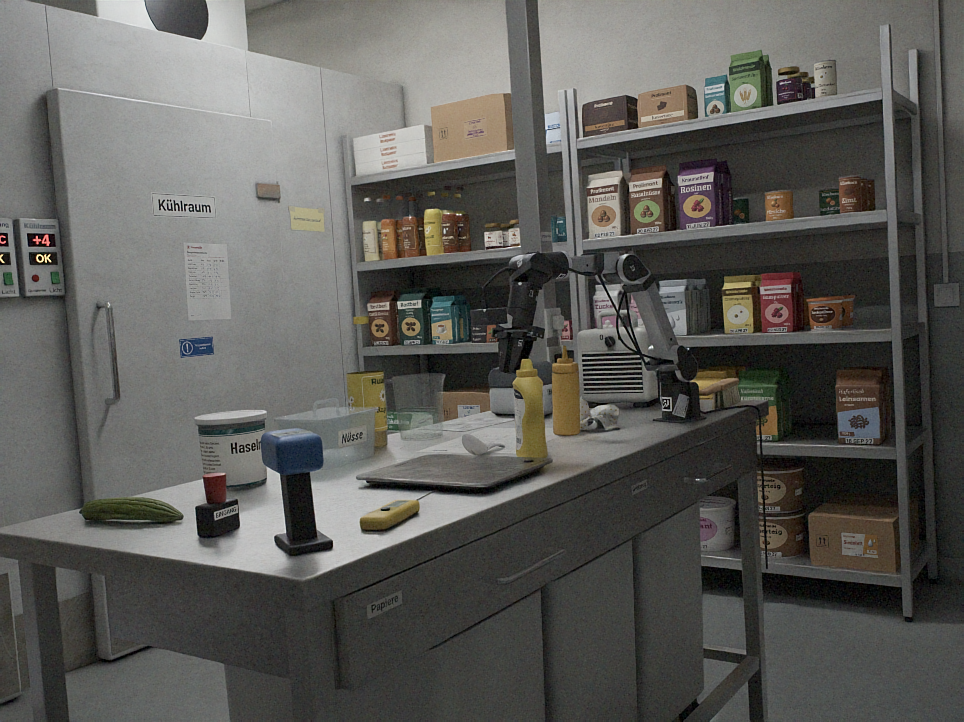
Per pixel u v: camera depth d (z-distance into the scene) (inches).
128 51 141.10
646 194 146.18
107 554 52.77
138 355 137.65
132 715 115.40
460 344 166.68
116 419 134.52
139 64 142.61
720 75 156.73
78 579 132.96
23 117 127.65
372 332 179.70
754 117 134.57
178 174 143.95
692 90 143.77
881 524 130.96
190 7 167.26
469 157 162.14
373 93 186.02
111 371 131.64
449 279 191.17
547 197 109.91
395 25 193.09
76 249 129.96
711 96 142.73
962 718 100.58
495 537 57.85
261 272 157.13
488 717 68.00
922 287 141.10
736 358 159.46
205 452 68.07
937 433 143.11
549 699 77.03
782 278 136.52
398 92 192.30
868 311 147.07
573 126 150.54
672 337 86.60
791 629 129.30
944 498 143.36
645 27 163.27
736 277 141.34
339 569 46.22
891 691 108.17
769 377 139.69
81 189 130.74
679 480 80.70
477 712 66.88
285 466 49.10
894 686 109.42
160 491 69.52
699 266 161.65
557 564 63.84
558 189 175.50
